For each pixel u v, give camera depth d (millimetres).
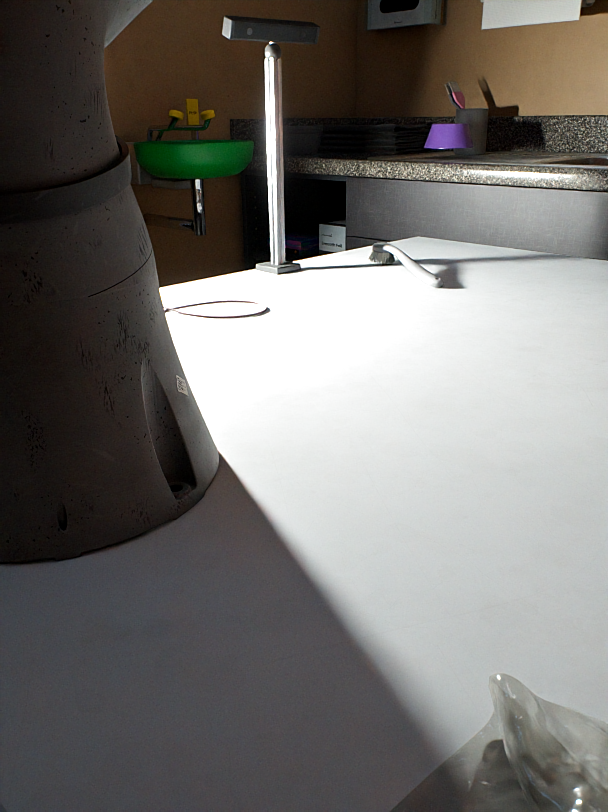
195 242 2060
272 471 548
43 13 346
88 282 425
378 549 448
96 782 292
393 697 333
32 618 389
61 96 369
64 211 396
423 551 445
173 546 453
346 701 331
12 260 399
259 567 431
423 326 922
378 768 297
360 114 2416
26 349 418
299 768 298
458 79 2136
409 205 1700
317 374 754
